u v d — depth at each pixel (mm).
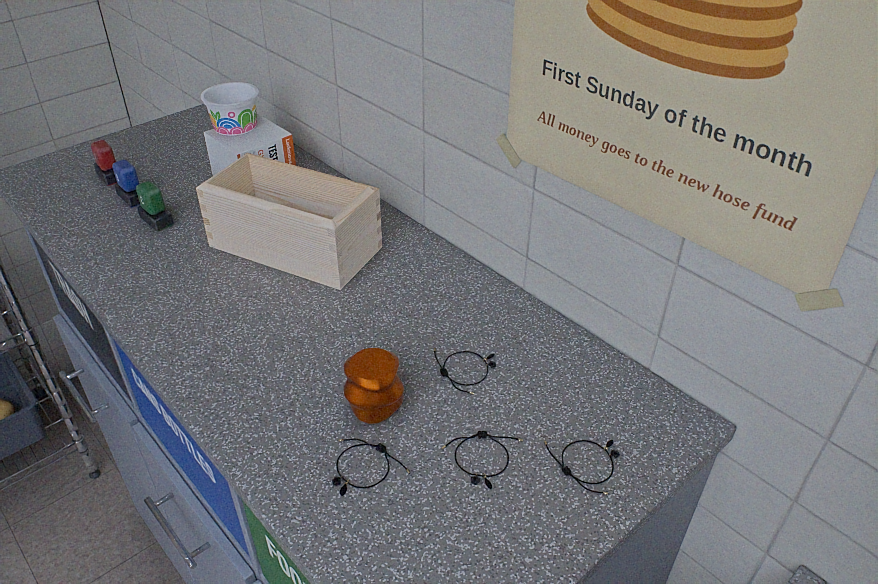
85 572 1840
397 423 855
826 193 658
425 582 700
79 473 2079
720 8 660
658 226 824
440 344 960
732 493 914
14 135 1928
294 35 1238
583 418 863
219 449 823
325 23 1153
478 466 808
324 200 1112
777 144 674
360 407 835
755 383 814
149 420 1226
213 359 936
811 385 759
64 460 2115
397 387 840
